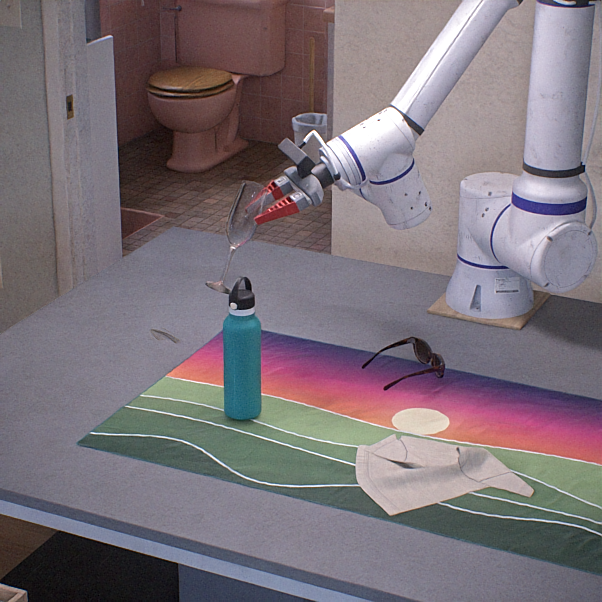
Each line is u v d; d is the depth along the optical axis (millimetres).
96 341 3362
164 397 3117
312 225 6349
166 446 2930
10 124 4716
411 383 3183
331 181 3015
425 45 3914
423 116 3175
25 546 4111
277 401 3104
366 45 4012
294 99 7235
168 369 3237
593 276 3861
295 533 2652
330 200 6630
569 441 2959
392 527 2671
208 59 7122
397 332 3416
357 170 2994
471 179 3463
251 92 7328
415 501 2746
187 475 2831
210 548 2620
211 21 7040
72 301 3562
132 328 3426
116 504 2735
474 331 3424
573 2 3058
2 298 4983
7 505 2807
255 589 3211
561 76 3121
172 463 2870
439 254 4099
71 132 4645
